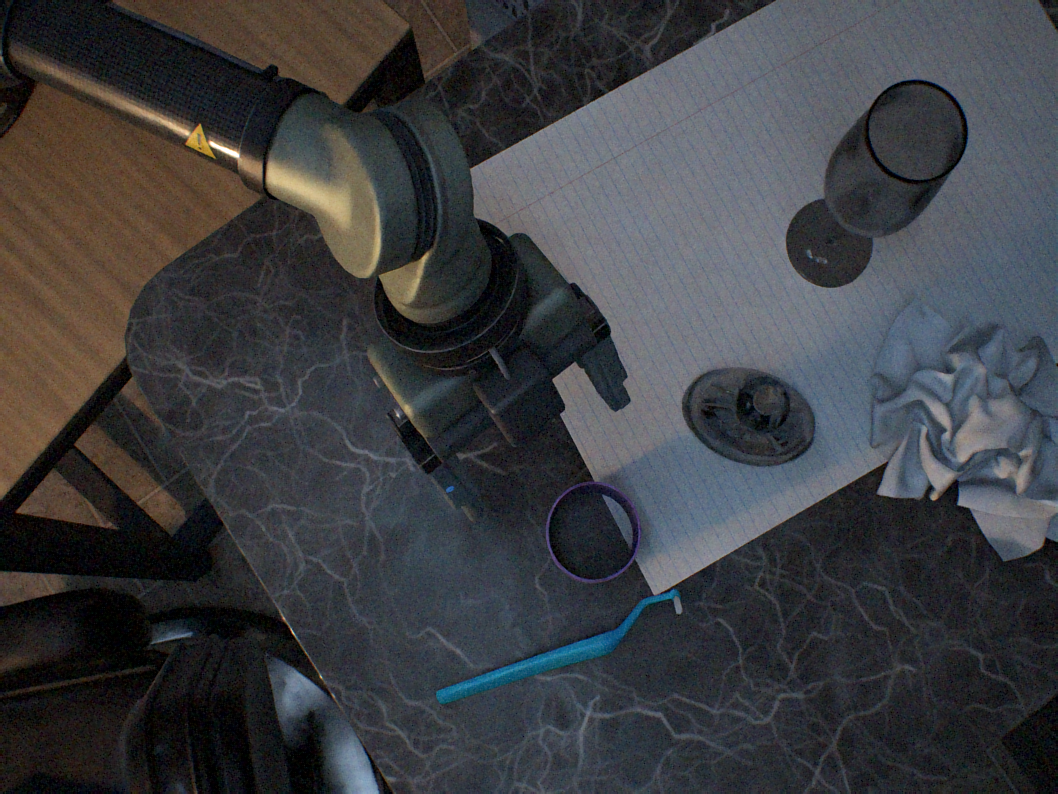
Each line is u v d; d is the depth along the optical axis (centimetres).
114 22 55.3
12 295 106.2
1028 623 85.0
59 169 107.6
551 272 62.0
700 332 87.8
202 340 88.0
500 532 86.1
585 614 85.3
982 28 90.7
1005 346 85.2
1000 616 85.1
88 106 108.4
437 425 62.2
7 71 56.9
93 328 105.7
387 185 50.8
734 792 83.7
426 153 51.9
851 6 91.0
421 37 190.4
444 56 190.0
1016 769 175.3
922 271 88.3
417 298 56.4
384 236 51.3
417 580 85.7
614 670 84.8
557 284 61.6
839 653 84.8
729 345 87.7
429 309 57.3
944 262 88.4
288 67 108.7
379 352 62.6
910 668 84.7
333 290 88.5
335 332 88.1
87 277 106.3
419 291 56.0
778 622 85.1
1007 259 88.4
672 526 86.0
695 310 88.1
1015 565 85.6
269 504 86.5
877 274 88.3
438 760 84.1
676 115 90.0
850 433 86.8
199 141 54.4
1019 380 85.4
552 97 90.3
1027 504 84.2
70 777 127.7
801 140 89.7
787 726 84.2
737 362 87.5
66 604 115.6
